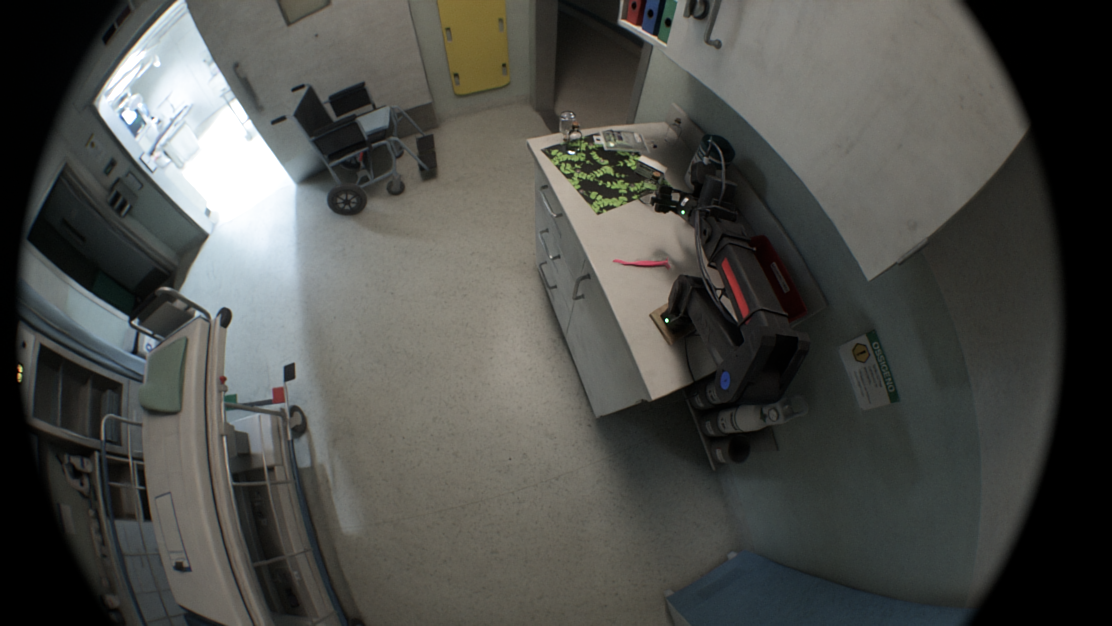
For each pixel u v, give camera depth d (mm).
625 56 3060
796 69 252
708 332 439
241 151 2557
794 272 676
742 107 388
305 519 891
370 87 1727
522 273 1744
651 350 643
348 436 1372
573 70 2791
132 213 1055
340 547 1130
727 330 405
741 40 309
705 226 456
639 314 675
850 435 558
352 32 1272
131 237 1120
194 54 2044
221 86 3112
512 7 1575
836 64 188
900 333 385
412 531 1206
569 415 1448
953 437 213
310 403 1426
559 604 1078
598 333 925
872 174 218
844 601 365
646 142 920
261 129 1503
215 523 499
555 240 1079
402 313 1644
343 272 1752
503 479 1327
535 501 1289
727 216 463
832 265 558
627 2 519
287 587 795
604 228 766
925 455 291
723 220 437
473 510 1265
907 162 158
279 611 692
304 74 1355
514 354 1563
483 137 2243
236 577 455
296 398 1431
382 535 1184
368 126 1563
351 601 1003
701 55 405
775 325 299
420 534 1203
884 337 434
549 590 1110
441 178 2054
